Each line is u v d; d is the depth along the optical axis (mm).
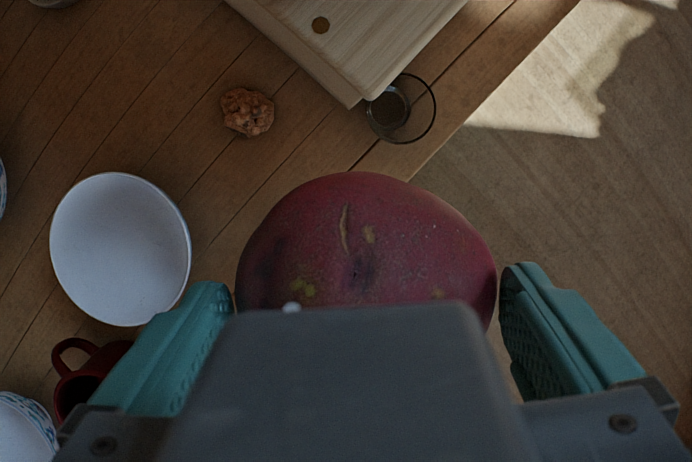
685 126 1302
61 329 417
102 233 383
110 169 388
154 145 386
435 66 383
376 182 147
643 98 1279
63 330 417
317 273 130
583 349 96
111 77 371
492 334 1415
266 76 379
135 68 371
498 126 1284
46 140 379
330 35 196
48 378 428
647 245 1380
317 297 129
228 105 361
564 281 1390
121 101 376
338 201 139
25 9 351
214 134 387
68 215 350
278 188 399
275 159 393
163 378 101
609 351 93
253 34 371
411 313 55
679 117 1295
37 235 397
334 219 135
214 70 375
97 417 72
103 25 361
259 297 141
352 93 266
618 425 60
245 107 352
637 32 1234
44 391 431
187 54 371
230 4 351
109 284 382
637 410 62
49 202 391
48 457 423
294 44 272
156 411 91
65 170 386
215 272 411
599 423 62
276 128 388
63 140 380
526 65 1250
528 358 125
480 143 1292
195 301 136
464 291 141
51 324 415
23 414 369
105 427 69
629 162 1320
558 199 1335
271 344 51
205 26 367
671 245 1385
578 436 60
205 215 400
